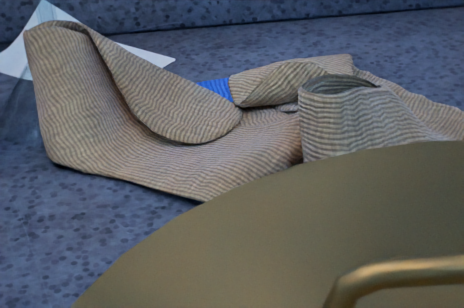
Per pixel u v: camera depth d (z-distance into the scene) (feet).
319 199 0.864
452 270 0.583
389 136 1.378
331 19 2.055
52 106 1.611
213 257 0.804
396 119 1.419
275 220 0.842
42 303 1.315
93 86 1.644
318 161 0.920
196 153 1.583
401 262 0.588
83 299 0.772
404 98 1.702
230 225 0.842
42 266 1.388
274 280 0.769
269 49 1.953
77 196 1.540
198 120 1.657
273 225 0.835
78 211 1.503
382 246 0.795
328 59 1.768
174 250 0.817
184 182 1.502
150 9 2.051
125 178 1.557
